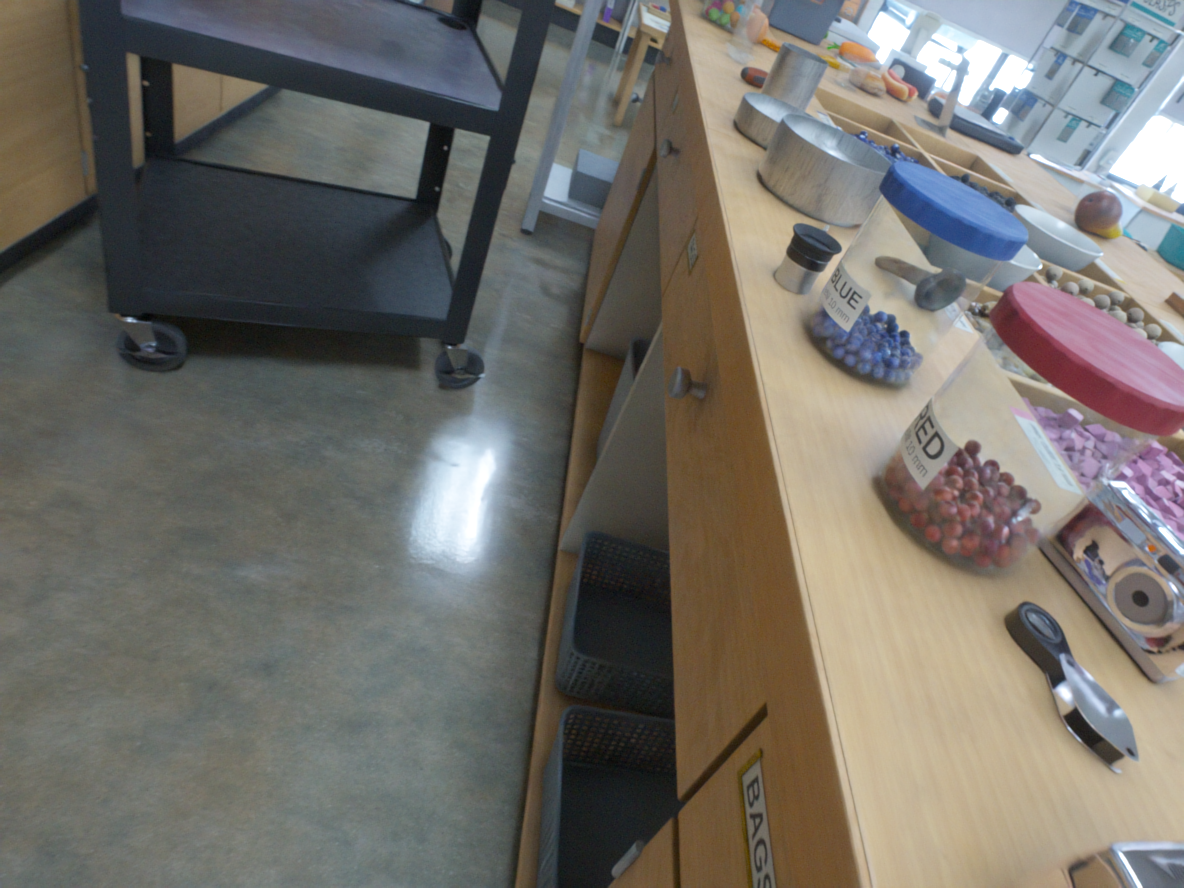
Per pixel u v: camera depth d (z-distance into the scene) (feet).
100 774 3.016
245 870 2.951
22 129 4.364
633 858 1.666
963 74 4.684
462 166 8.855
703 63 3.776
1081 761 1.000
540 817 3.140
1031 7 16.981
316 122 8.320
